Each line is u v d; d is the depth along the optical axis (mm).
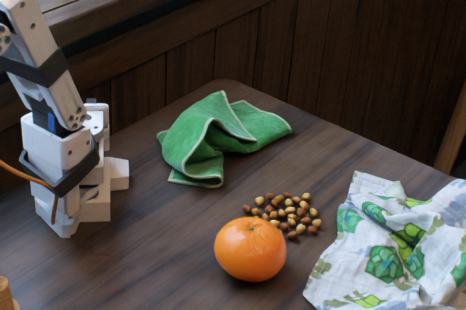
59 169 697
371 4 1426
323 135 919
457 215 773
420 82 1764
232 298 697
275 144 897
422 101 1820
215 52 1104
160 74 1026
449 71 1885
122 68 958
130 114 1010
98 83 934
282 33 1224
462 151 2210
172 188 819
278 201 804
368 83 1547
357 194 806
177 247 746
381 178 851
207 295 698
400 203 806
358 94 1530
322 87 1400
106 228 762
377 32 1491
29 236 745
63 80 648
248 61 1179
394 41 1568
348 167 870
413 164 883
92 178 741
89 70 914
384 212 758
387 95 1645
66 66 641
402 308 642
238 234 696
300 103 1358
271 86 1260
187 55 1056
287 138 909
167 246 747
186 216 784
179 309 682
